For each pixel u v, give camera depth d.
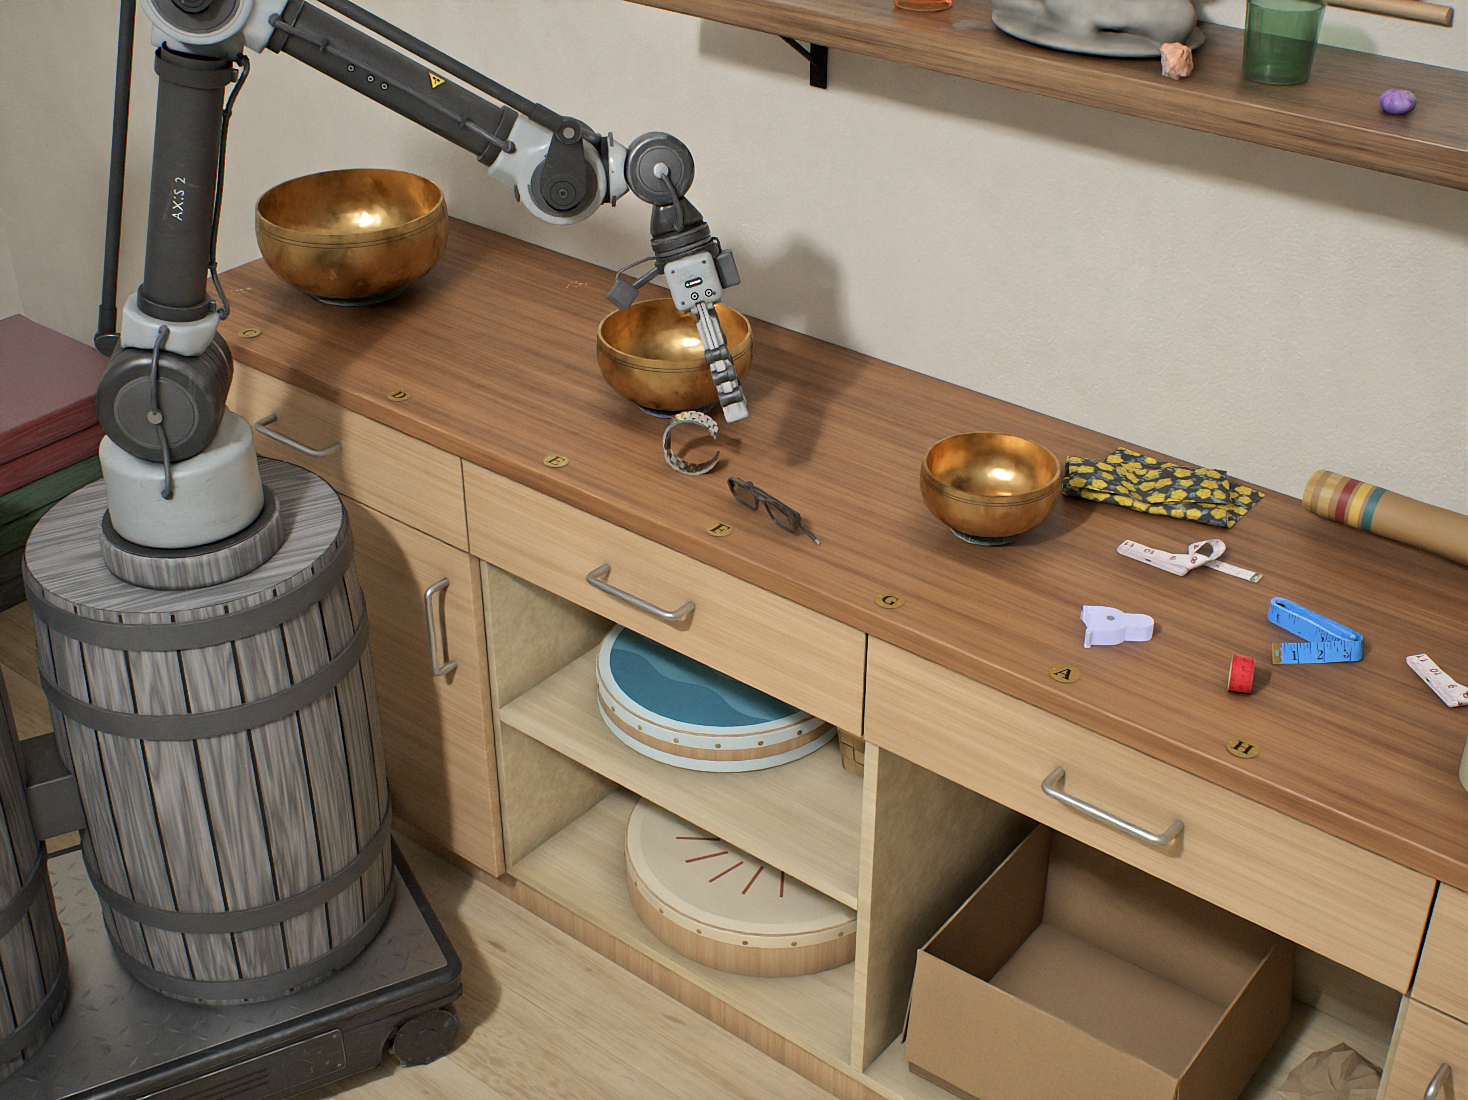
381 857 2.345
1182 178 2.002
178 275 1.898
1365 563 1.949
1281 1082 2.241
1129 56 1.780
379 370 2.347
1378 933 1.644
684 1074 2.394
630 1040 2.445
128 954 2.293
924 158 2.208
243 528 2.039
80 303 3.640
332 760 2.173
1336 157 1.647
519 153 1.858
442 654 2.430
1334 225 1.913
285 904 2.209
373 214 2.641
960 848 2.262
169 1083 2.197
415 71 1.829
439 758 2.543
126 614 1.978
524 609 2.408
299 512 2.159
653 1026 2.466
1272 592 1.901
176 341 1.917
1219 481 2.053
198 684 2.024
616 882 2.549
